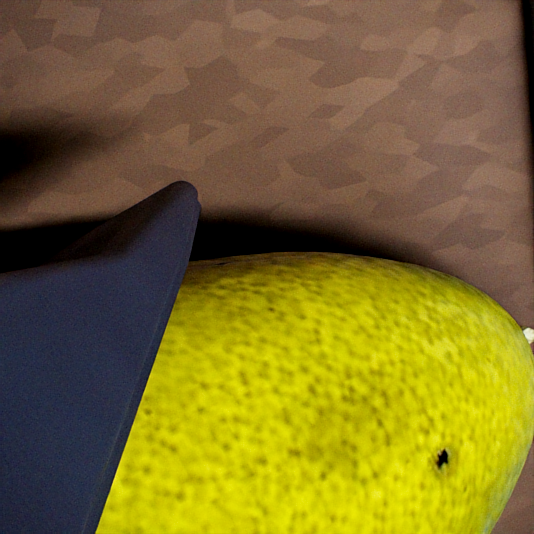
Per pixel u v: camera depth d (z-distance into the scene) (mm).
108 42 156
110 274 102
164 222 120
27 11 153
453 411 142
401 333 141
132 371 97
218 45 158
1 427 76
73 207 164
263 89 161
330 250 171
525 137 168
